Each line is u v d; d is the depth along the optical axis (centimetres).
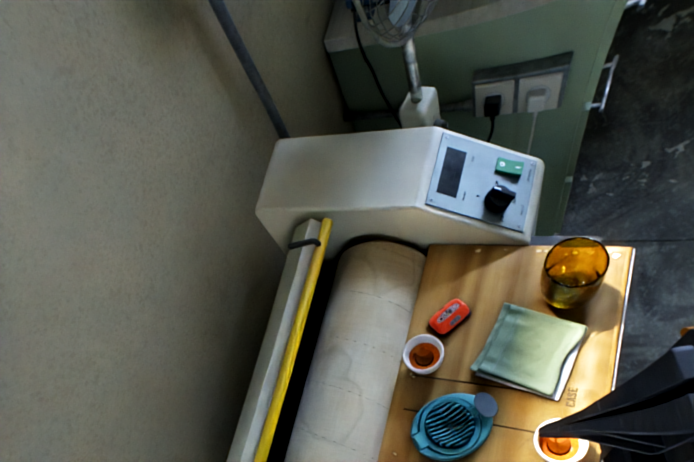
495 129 121.0
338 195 77.2
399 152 75.1
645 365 143.9
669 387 27.7
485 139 124.8
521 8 93.6
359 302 76.4
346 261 81.5
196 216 81.2
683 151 158.1
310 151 82.2
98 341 67.0
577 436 36.0
